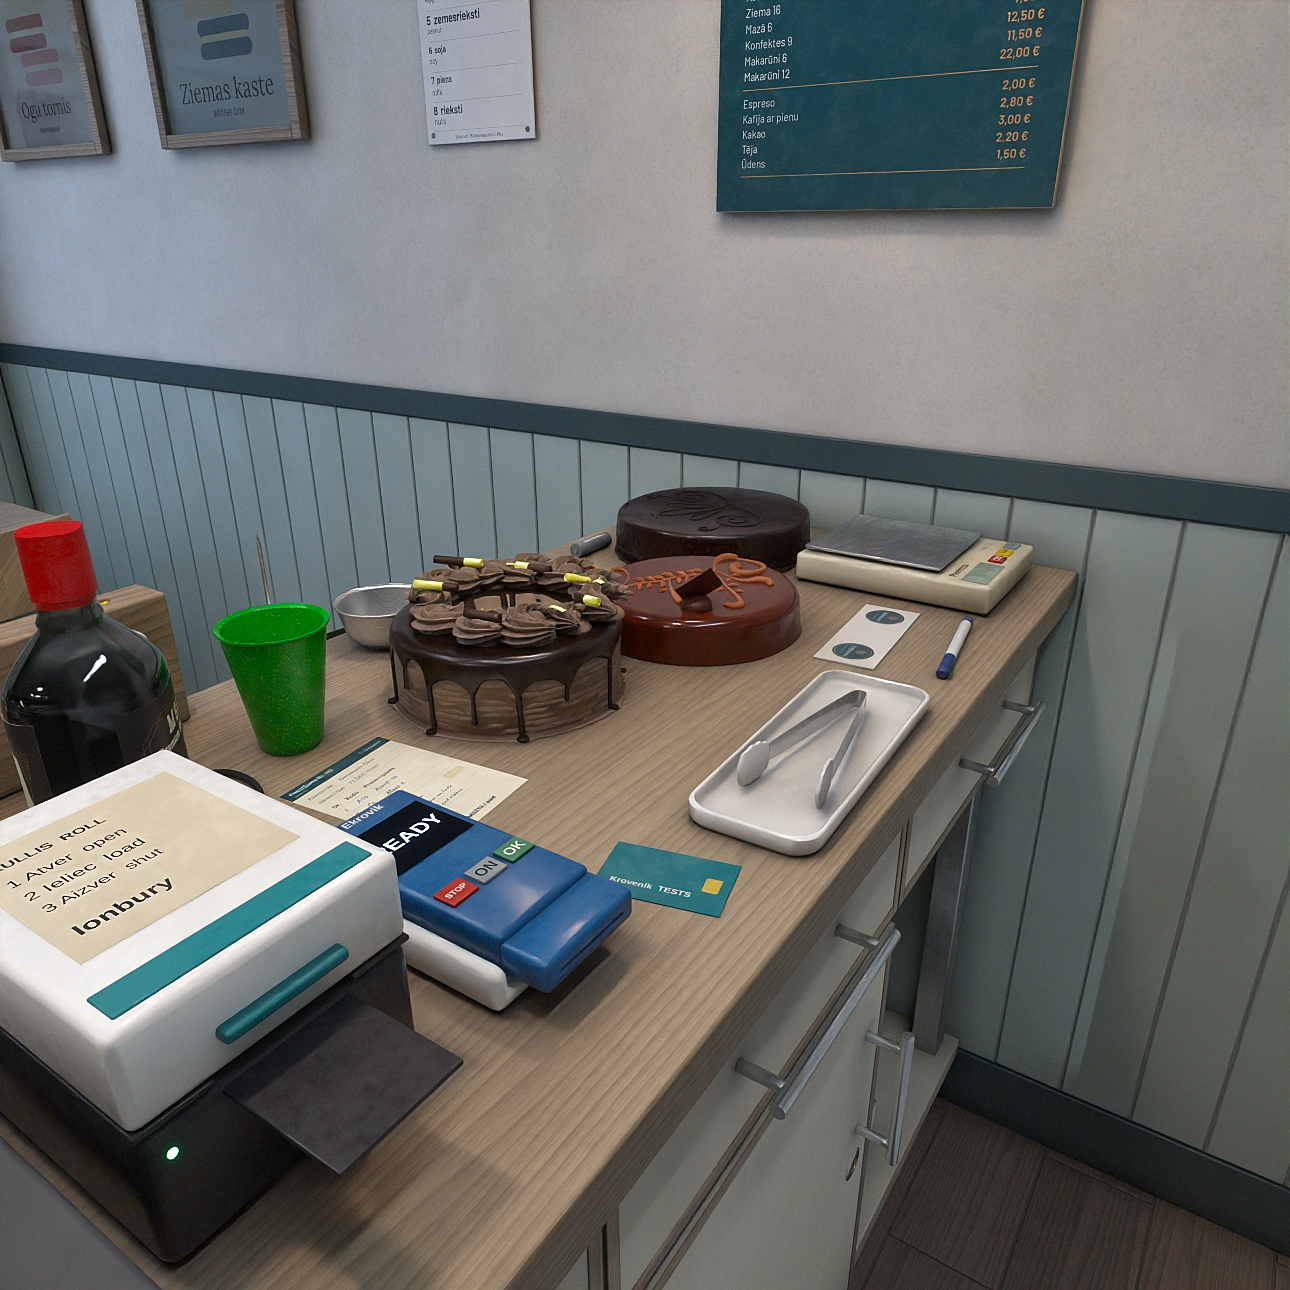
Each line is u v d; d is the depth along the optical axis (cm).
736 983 53.7
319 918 40.7
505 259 150.0
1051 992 139.3
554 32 132.9
